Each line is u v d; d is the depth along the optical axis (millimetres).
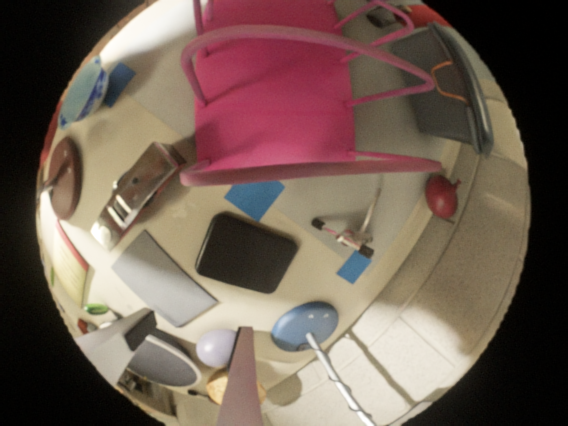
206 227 222
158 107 172
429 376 148
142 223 197
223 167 194
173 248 215
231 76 171
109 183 173
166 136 184
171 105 176
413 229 327
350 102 201
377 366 248
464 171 317
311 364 353
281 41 172
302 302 289
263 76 180
